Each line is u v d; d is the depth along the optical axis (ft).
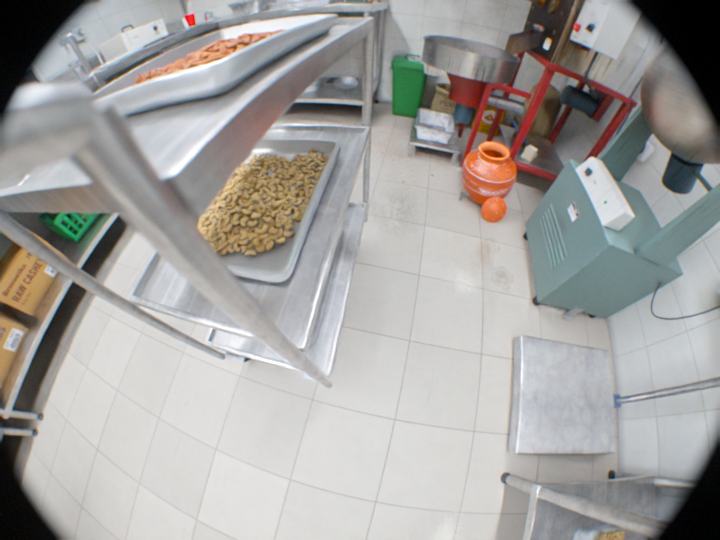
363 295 3.392
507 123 5.983
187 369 2.859
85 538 1.488
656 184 2.198
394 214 4.111
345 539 1.947
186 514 1.952
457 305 3.304
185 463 2.269
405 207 4.195
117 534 1.641
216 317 1.329
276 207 1.682
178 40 3.204
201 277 0.415
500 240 3.864
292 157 2.045
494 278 3.506
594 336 2.983
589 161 2.207
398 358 2.975
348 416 2.648
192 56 0.952
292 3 3.246
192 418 2.554
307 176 1.840
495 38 4.095
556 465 2.183
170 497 2.029
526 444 2.164
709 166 1.331
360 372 2.899
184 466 2.249
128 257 3.799
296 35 0.771
